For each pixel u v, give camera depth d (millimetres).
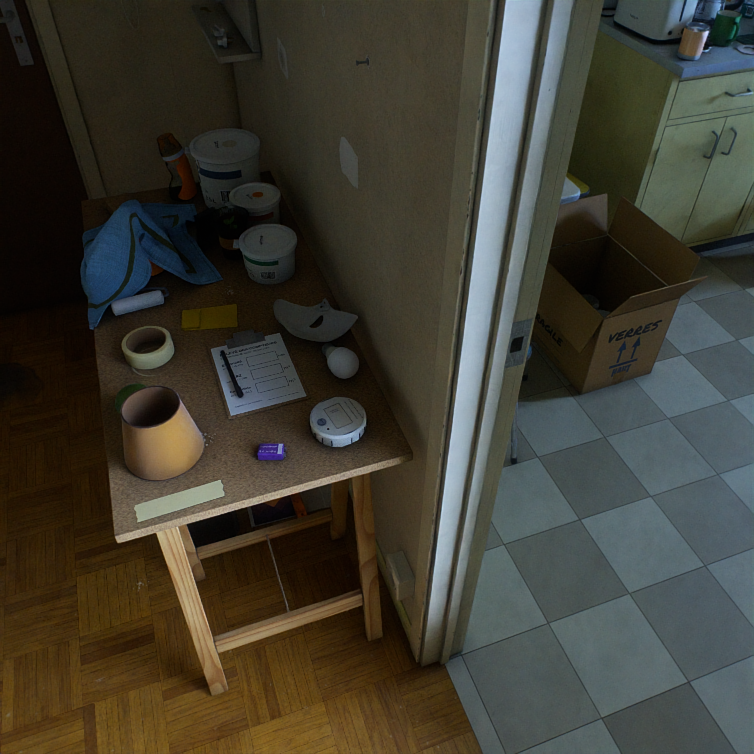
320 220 1626
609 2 2645
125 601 1826
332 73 1252
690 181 2641
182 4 2169
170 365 1391
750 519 2030
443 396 1056
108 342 1440
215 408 1308
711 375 2469
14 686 1665
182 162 1781
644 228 2320
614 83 2569
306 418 1291
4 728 1597
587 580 1882
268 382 1354
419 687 1673
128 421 1204
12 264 2543
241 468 1205
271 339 1446
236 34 1928
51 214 2469
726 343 2594
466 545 1334
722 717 1629
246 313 1513
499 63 692
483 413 1064
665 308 2241
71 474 2125
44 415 2299
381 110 1052
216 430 1268
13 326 2626
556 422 2299
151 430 1123
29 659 1712
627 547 1958
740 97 2447
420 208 993
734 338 2616
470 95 744
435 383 1077
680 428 2285
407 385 1263
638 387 2421
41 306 2697
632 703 1650
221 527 1945
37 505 2041
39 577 1873
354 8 1060
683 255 2186
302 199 1766
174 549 1366
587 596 1848
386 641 1754
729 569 1911
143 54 2226
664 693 1668
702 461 2185
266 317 1504
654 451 2213
